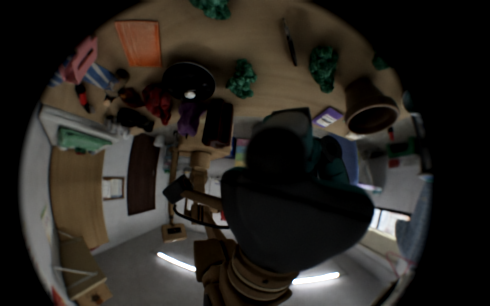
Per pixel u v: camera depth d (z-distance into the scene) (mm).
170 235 637
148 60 80
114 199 1416
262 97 215
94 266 252
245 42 68
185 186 88
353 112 74
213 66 128
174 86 135
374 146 709
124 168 1617
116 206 1471
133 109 230
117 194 1491
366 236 928
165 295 816
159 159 2692
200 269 124
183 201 3073
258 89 187
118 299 440
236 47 80
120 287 608
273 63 102
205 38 62
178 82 126
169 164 2929
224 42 71
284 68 105
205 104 273
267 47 71
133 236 1862
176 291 941
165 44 59
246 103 255
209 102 262
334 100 124
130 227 1808
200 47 80
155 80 141
